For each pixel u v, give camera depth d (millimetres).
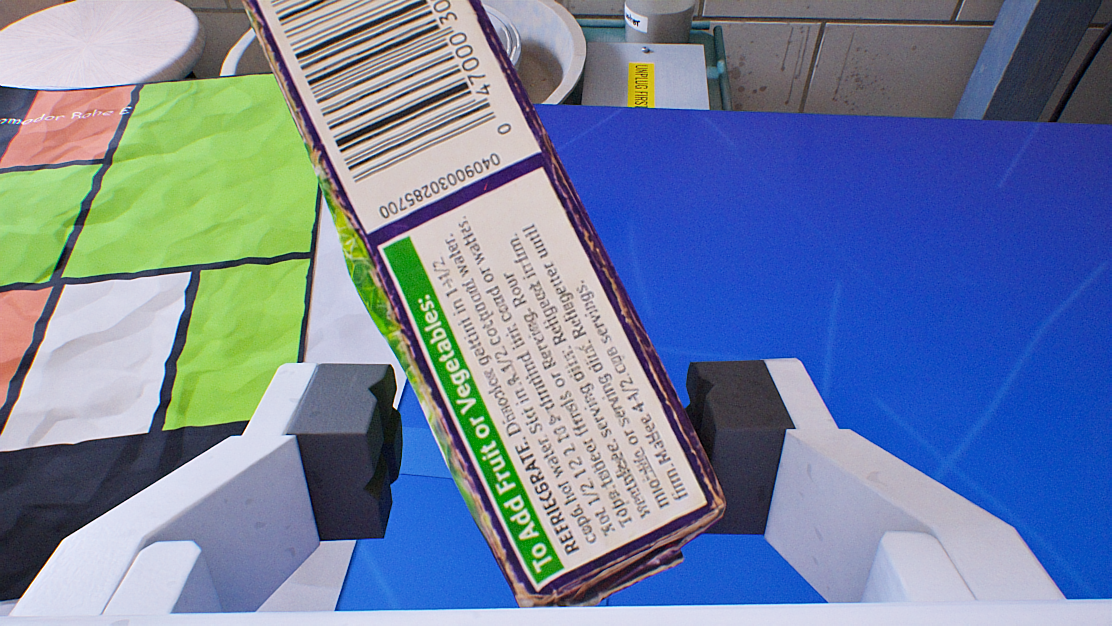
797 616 55
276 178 355
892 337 283
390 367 100
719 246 318
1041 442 251
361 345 286
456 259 89
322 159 89
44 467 252
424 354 87
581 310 88
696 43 1149
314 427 87
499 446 85
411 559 229
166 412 266
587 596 84
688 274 308
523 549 84
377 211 89
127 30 1054
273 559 87
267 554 86
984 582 66
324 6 91
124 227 334
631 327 88
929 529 72
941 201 334
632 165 357
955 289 298
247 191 349
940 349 278
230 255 320
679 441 86
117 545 70
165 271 315
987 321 287
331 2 91
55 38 1043
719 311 294
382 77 90
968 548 69
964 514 73
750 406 91
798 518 89
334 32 90
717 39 1136
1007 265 307
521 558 83
